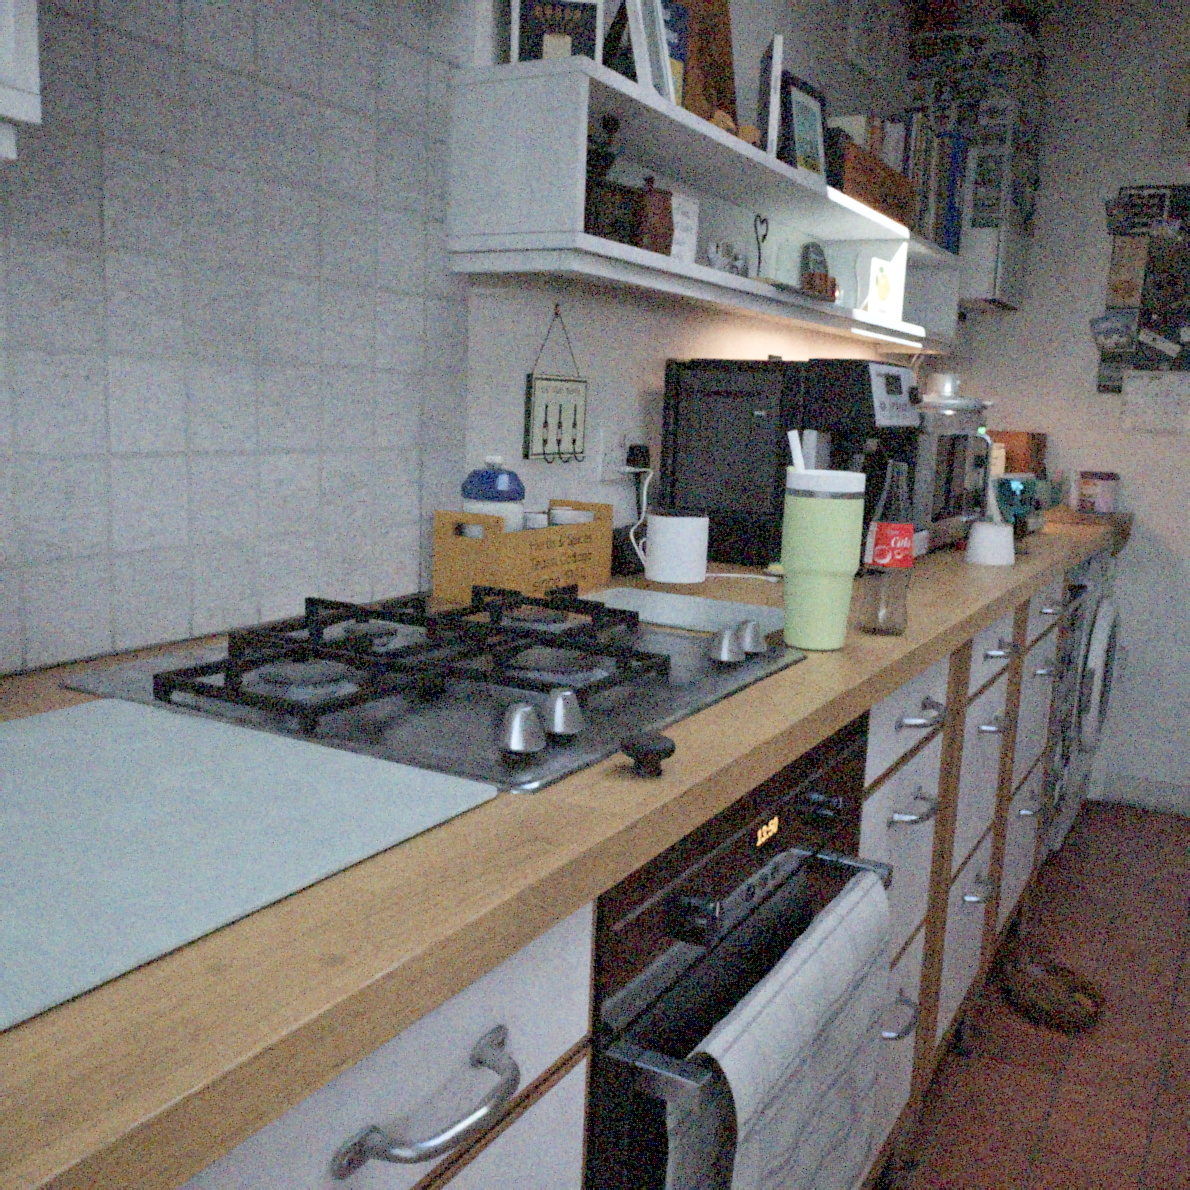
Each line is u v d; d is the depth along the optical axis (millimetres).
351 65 1372
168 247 1180
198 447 1242
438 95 1514
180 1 1159
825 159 2353
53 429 1092
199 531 1257
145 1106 450
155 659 1145
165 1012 517
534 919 679
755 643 1262
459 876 676
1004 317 3659
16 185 1033
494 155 1503
